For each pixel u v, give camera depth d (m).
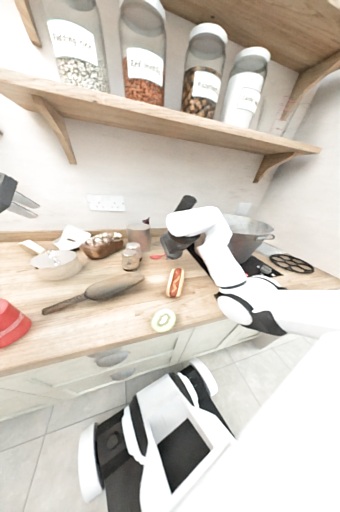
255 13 0.361
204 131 0.445
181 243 0.388
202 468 0.225
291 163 0.706
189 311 0.380
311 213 0.655
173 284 0.431
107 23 0.364
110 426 0.566
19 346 0.273
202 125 0.408
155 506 0.199
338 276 0.595
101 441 0.531
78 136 0.481
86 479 0.473
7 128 0.428
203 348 0.783
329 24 0.369
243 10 0.357
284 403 0.059
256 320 0.252
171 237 0.383
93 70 0.323
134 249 0.522
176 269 0.504
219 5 0.352
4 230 0.601
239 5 0.348
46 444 0.617
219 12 0.366
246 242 0.498
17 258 0.520
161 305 0.389
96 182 0.581
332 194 0.582
